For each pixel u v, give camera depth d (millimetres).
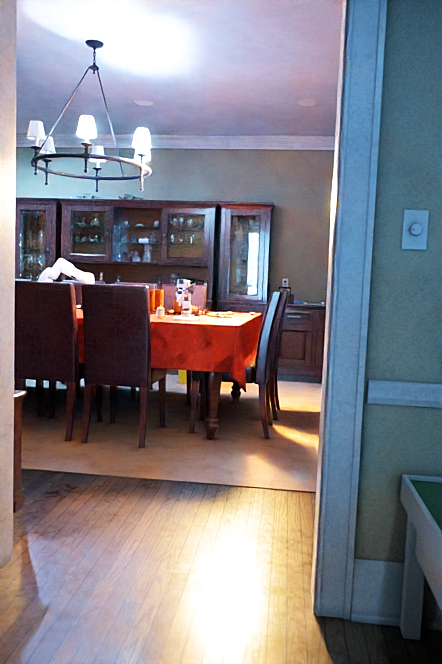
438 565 1268
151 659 1525
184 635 1634
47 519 2375
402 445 1700
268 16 3629
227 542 2228
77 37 4057
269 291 6690
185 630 1657
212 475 2975
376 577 1724
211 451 3394
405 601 1651
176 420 4112
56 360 3505
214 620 1712
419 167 1631
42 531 2262
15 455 2418
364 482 1723
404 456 1702
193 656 1544
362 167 1634
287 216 6688
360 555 1742
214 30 3860
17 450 2434
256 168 6687
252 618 1729
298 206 6663
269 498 2701
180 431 3817
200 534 2289
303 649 1591
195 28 3841
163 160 6814
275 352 4190
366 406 1704
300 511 2560
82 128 3734
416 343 1671
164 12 3628
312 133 6384
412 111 1621
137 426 3904
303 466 3179
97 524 2346
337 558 1734
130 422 4005
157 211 6839
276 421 4196
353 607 1739
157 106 5604
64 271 4735
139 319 3353
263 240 6395
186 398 4893
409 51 1610
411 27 1604
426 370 1674
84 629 1644
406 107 1622
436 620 1711
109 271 6971
